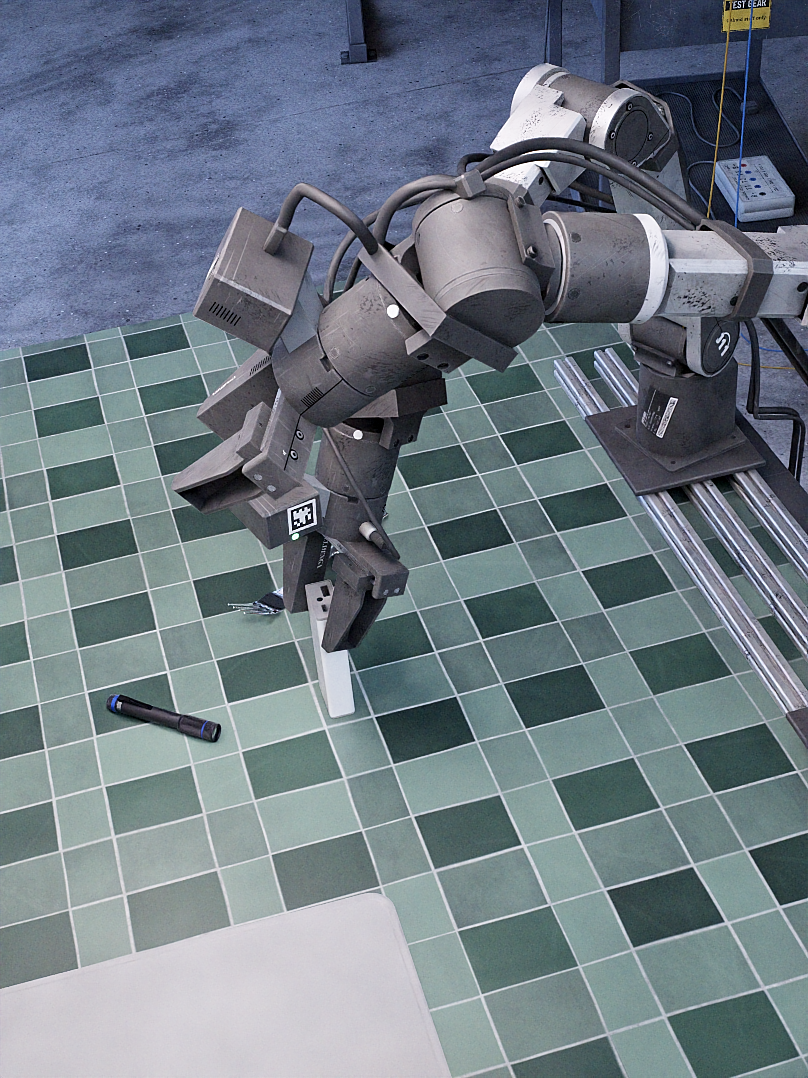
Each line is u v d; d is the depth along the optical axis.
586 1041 1.025
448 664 1.305
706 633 1.312
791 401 2.945
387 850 1.158
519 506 1.460
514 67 4.208
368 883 1.136
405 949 1.087
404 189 0.803
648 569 1.380
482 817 1.176
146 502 1.504
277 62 4.344
